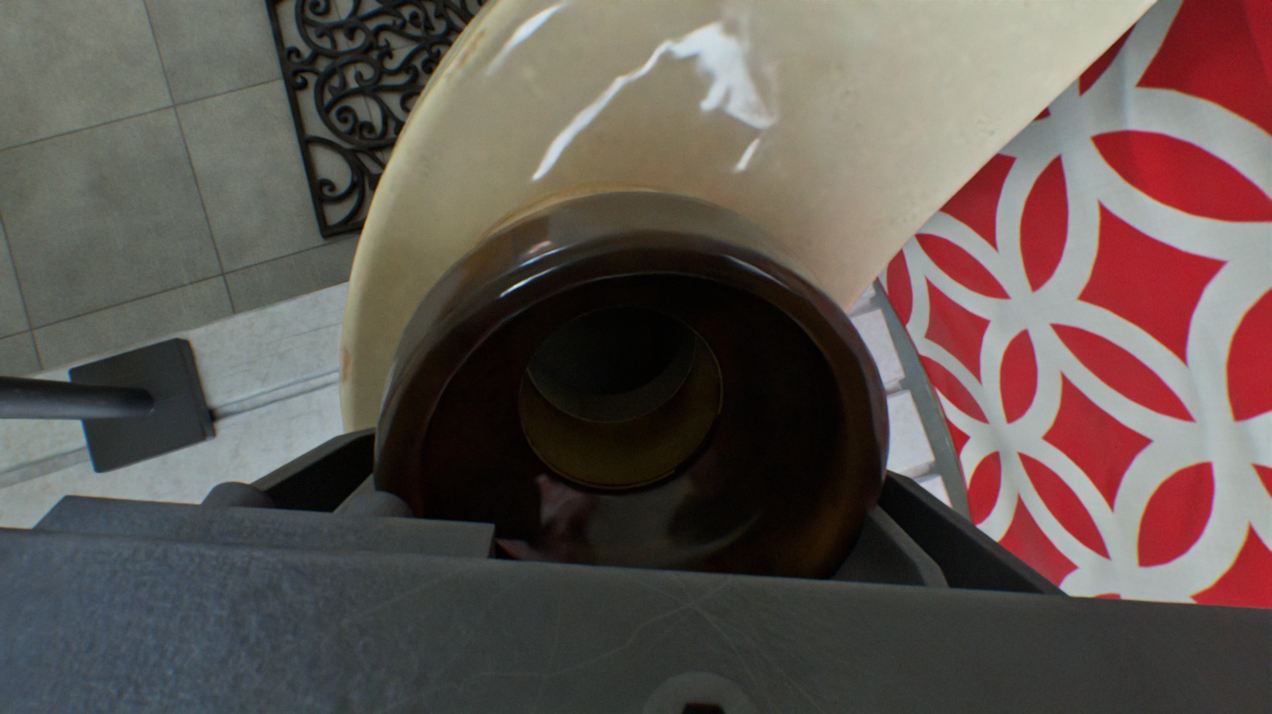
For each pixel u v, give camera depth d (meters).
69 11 1.149
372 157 1.163
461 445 0.081
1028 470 0.369
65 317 1.097
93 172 1.125
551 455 0.094
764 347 0.083
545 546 0.089
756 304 0.079
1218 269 0.229
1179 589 0.287
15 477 0.390
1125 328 0.276
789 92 0.093
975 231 0.333
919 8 0.091
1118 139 0.243
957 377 0.405
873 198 0.101
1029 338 0.332
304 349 0.401
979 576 0.082
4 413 0.282
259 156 1.155
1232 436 0.251
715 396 0.095
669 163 0.095
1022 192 0.295
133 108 1.143
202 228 1.133
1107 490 0.317
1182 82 0.216
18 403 0.286
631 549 0.092
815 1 0.089
